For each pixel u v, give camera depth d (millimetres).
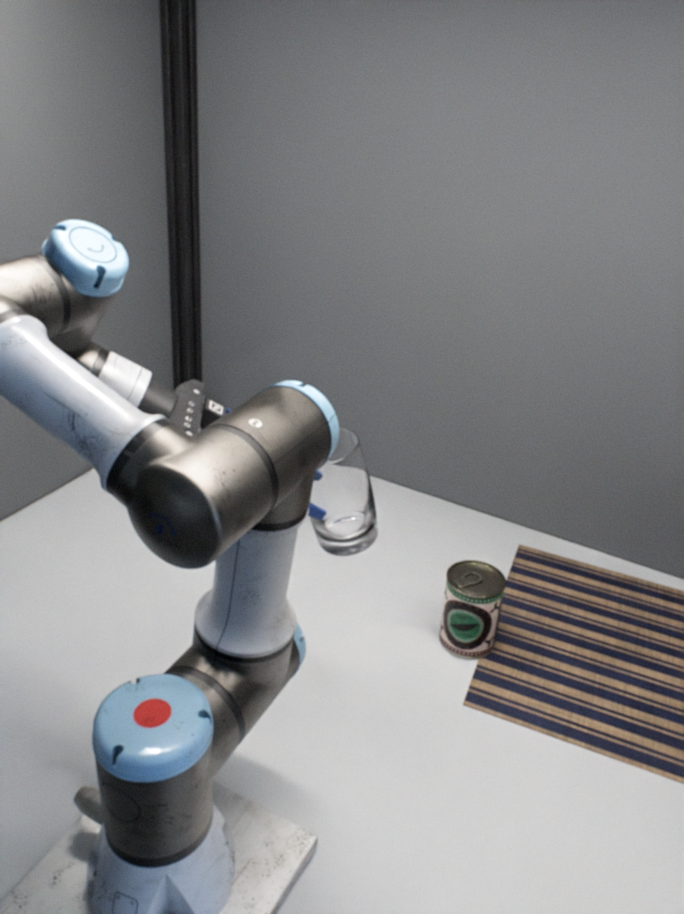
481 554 1162
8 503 1149
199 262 1330
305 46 1087
